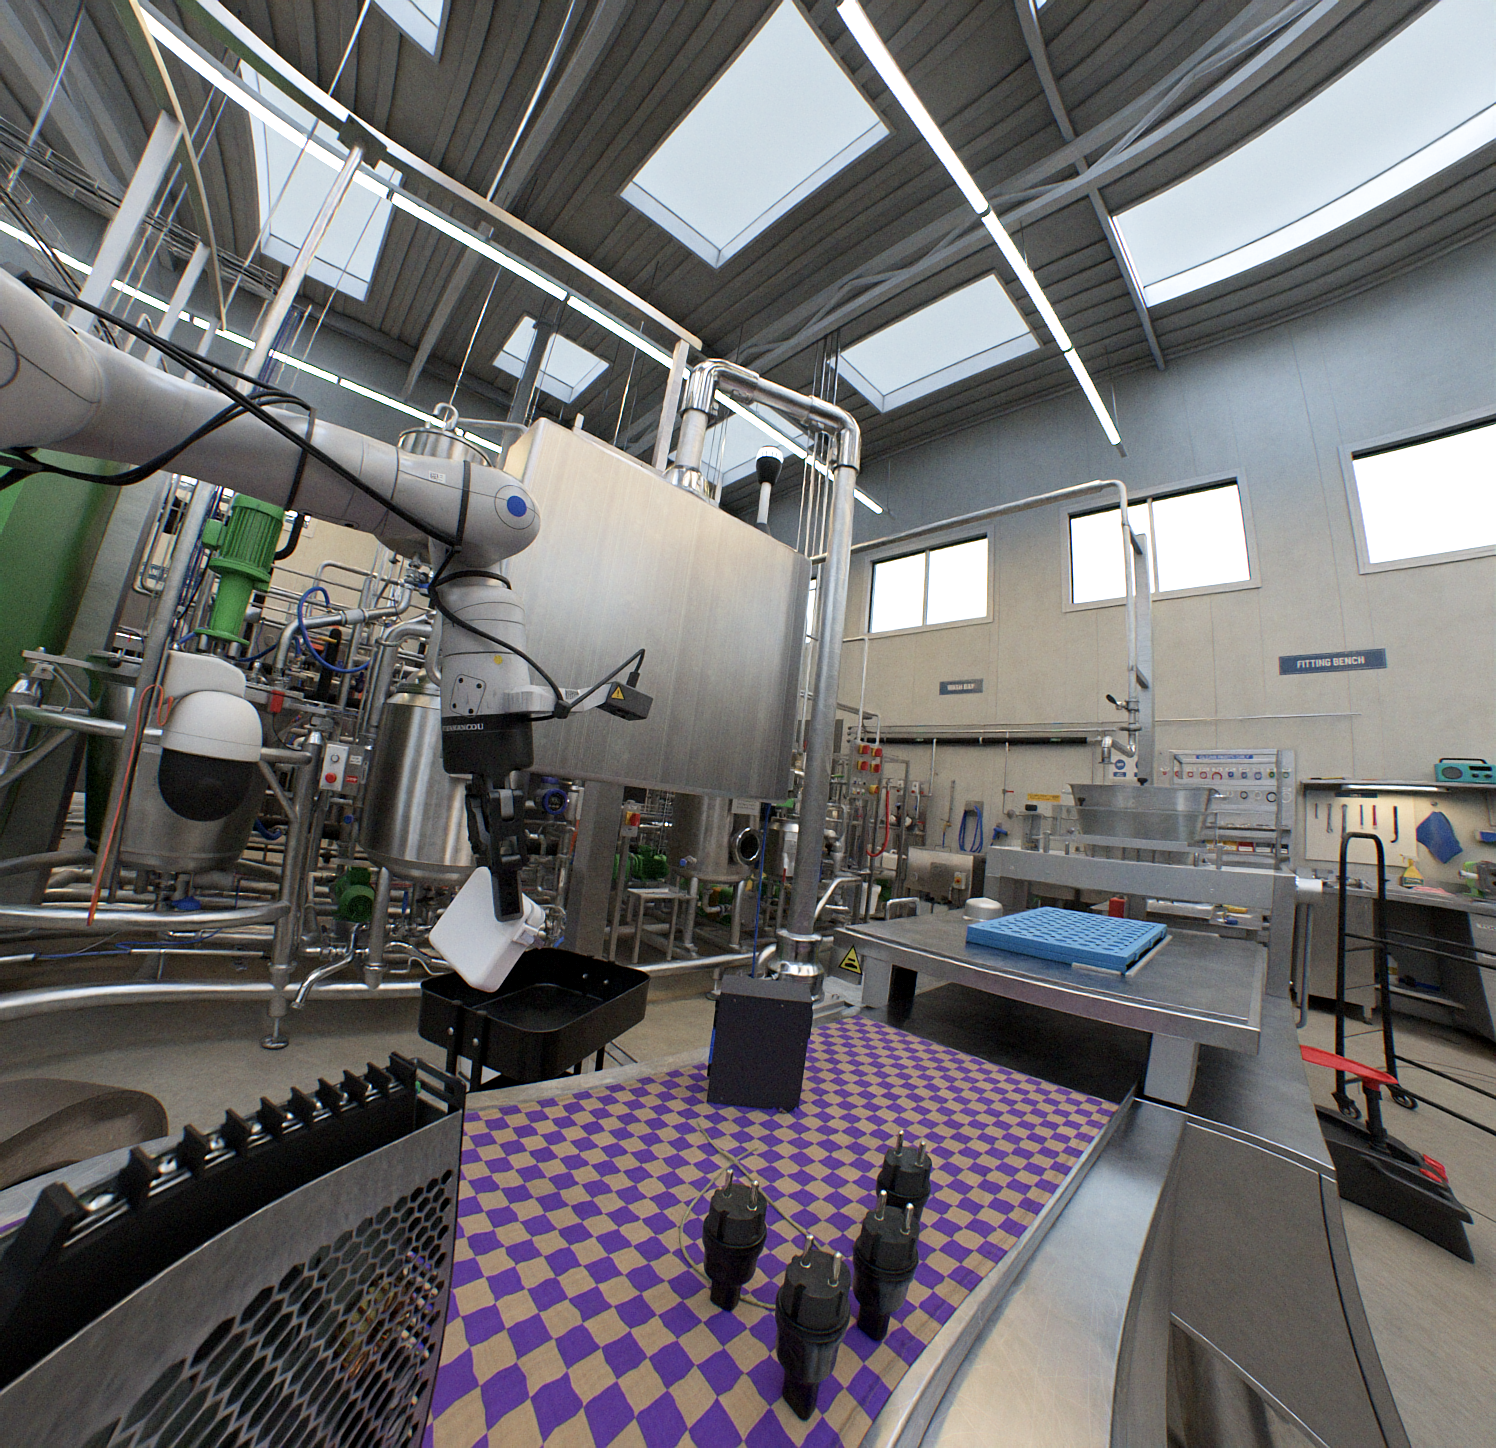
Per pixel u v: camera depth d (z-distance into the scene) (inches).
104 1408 3.90
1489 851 119.04
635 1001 43.98
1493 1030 100.56
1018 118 134.66
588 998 48.57
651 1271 12.18
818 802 40.28
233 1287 4.44
